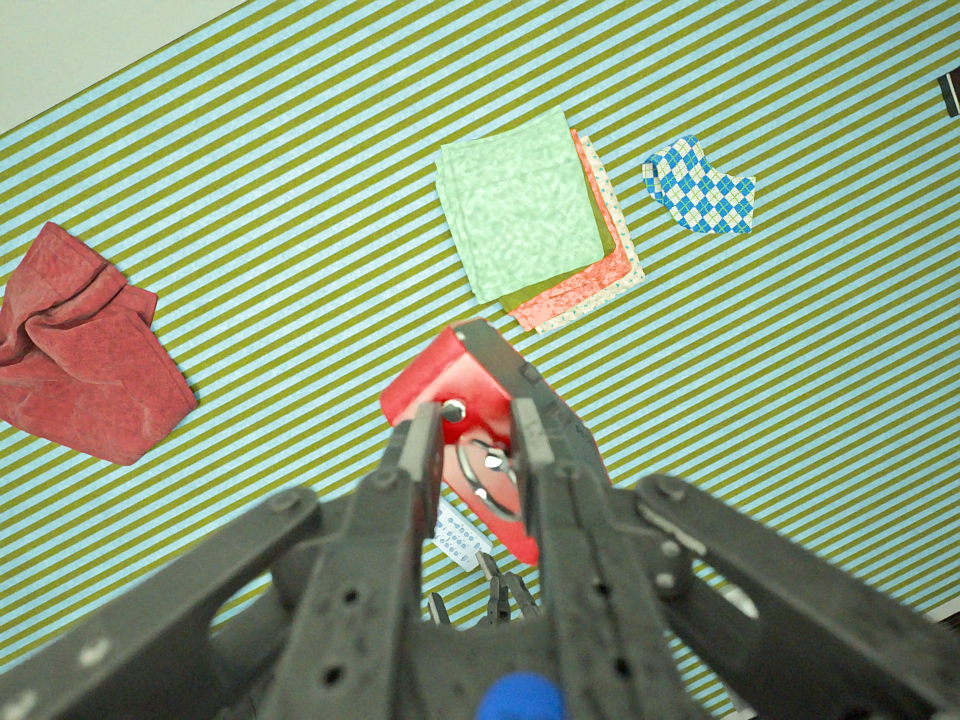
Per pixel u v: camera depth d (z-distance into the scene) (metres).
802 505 0.582
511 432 0.118
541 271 0.461
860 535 0.592
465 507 0.557
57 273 0.481
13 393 0.505
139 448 0.500
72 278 0.476
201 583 0.056
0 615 0.542
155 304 0.502
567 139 0.452
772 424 0.565
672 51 0.500
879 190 0.533
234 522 0.068
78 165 0.482
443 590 0.570
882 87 0.518
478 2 0.482
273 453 0.534
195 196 0.492
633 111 0.506
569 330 0.535
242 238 0.501
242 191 0.494
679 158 0.499
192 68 0.476
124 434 0.501
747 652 0.056
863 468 0.580
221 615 0.558
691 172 0.510
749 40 0.503
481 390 0.123
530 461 0.084
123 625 0.050
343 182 0.499
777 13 0.501
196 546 0.063
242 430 0.529
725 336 0.546
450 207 0.480
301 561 0.069
